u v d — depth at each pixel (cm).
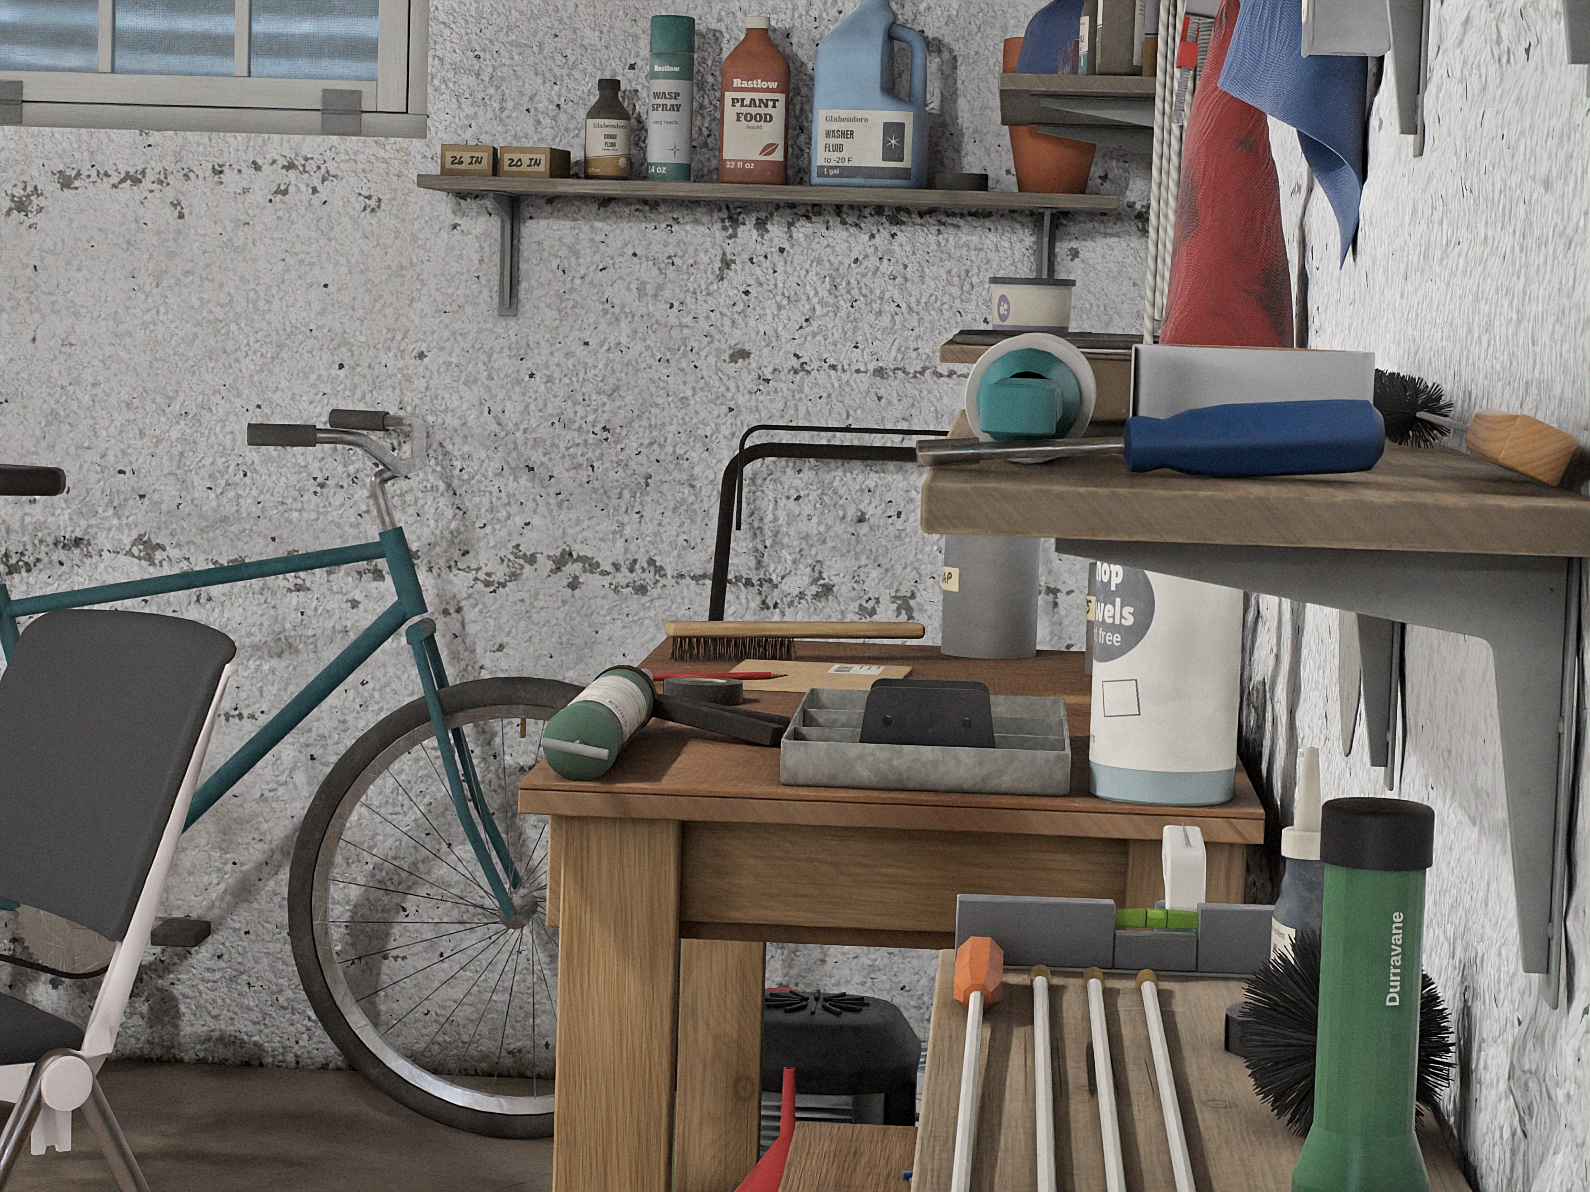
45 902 365.1
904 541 529.3
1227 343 269.0
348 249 530.6
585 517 532.0
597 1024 270.5
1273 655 291.3
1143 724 263.6
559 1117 271.3
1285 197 294.6
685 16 508.0
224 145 530.8
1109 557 136.7
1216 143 269.6
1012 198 498.5
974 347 380.0
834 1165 249.8
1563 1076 138.0
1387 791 203.7
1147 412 151.0
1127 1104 170.6
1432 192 183.8
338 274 531.1
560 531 532.6
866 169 504.8
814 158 508.1
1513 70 158.0
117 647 372.7
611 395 530.1
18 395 536.0
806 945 534.7
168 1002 541.4
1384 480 138.5
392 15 532.8
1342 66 223.8
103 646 374.4
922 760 267.2
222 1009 540.9
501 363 530.9
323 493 534.3
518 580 532.7
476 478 532.6
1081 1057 180.8
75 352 535.2
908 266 525.6
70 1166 478.4
